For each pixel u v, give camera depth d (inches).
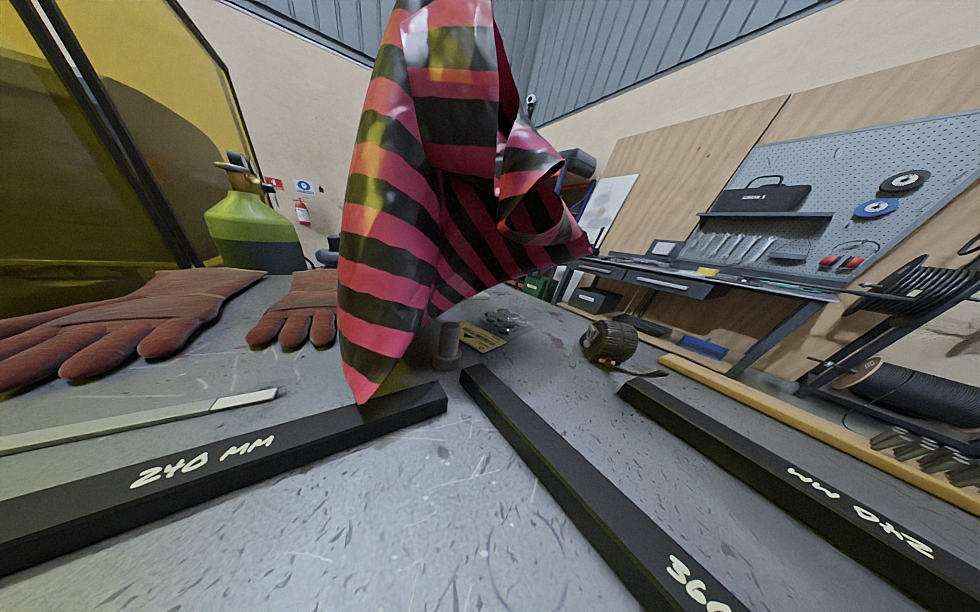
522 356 10.31
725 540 4.42
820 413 48.85
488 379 7.20
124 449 4.68
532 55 119.65
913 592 3.88
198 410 5.55
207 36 72.33
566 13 103.29
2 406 5.24
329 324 9.70
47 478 4.08
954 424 38.21
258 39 77.11
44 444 4.51
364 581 3.37
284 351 8.53
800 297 40.17
